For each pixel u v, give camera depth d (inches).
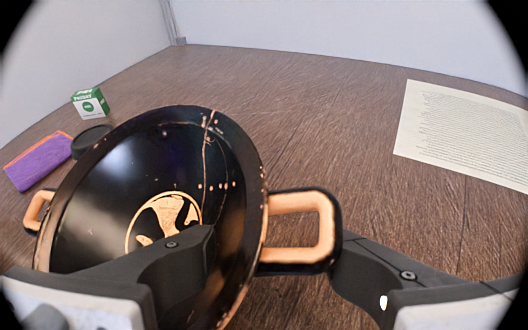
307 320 9.05
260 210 4.21
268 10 27.38
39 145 18.75
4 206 14.45
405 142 15.94
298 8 25.80
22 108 21.01
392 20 22.42
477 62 20.87
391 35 23.36
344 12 24.01
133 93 24.65
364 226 11.77
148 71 28.79
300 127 18.00
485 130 16.33
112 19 26.68
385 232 11.43
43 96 22.60
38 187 15.55
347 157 15.33
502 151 14.63
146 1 29.80
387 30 23.24
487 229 10.86
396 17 22.08
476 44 19.94
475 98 19.58
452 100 19.46
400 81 22.29
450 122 17.24
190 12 31.92
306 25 26.66
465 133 16.21
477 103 18.99
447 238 10.83
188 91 23.72
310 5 25.04
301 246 11.29
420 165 14.36
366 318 8.87
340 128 17.55
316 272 3.57
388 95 20.50
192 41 35.01
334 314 9.11
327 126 17.84
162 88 24.79
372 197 12.97
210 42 33.79
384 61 25.35
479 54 20.33
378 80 22.62
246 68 26.68
